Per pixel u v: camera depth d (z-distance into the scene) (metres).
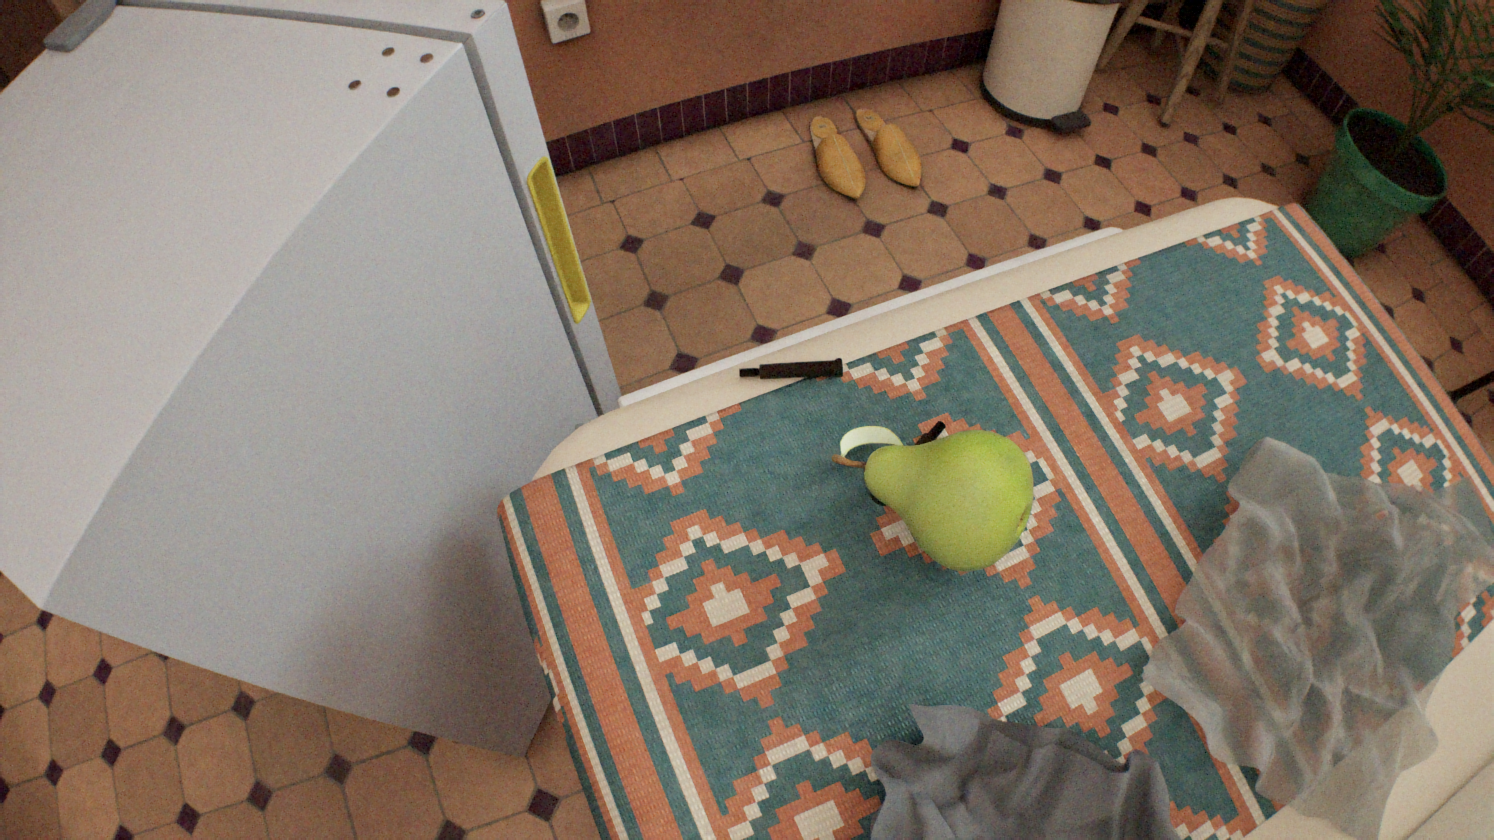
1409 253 1.488
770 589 0.418
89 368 0.327
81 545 0.287
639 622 0.408
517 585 0.440
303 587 0.466
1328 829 0.346
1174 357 0.486
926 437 0.440
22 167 0.410
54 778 0.969
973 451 0.366
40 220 0.382
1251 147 1.624
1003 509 0.358
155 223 0.372
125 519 0.310
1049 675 0.394
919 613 0.411
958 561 0.373
